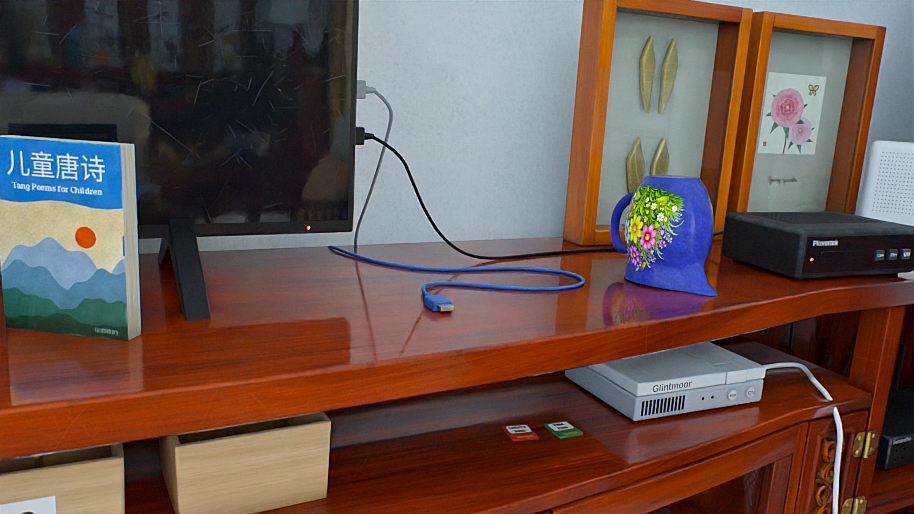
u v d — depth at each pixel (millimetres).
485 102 1129
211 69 700
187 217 719
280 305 693
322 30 738
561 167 1216
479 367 611
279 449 636
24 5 624
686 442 824
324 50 743
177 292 717
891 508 1137
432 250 978
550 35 1154
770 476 932
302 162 757
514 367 630
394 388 574
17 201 567
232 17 698
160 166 698
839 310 908
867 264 944
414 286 789
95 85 660
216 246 995
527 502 689
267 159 741
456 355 597
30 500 548
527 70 1149
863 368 1010
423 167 1106
